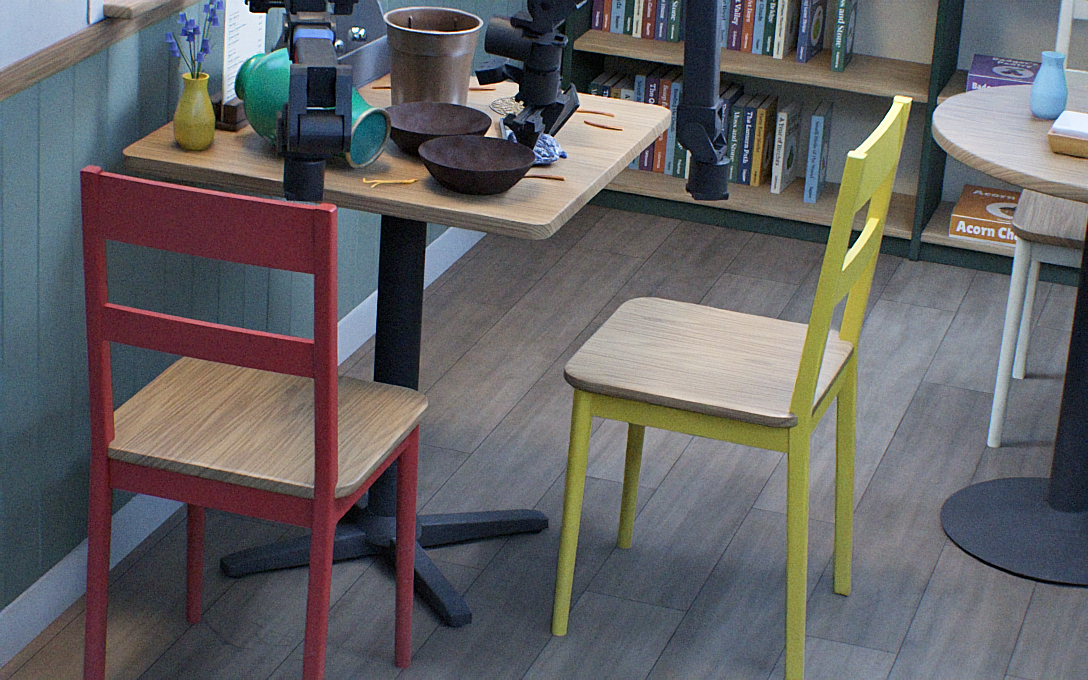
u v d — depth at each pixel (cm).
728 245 610.3
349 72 354.7
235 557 433.8
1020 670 420.1
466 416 504.6
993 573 453.7
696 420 403.1
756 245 611.7
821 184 627.6
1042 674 419.2
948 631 431.8
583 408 408.0
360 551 442.0
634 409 406.0
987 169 426.8
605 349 416.5
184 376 394.5
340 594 430.6
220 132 412.0
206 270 451.9
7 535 394.0
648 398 401.9
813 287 587.0
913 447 504.5
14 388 388.4
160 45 417.8
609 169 408.0
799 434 397.6
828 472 490.6
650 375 407.4
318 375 352.7
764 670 415.2
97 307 359.3
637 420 406.4
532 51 395.3
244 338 354.2
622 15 626.3
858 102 630.4
